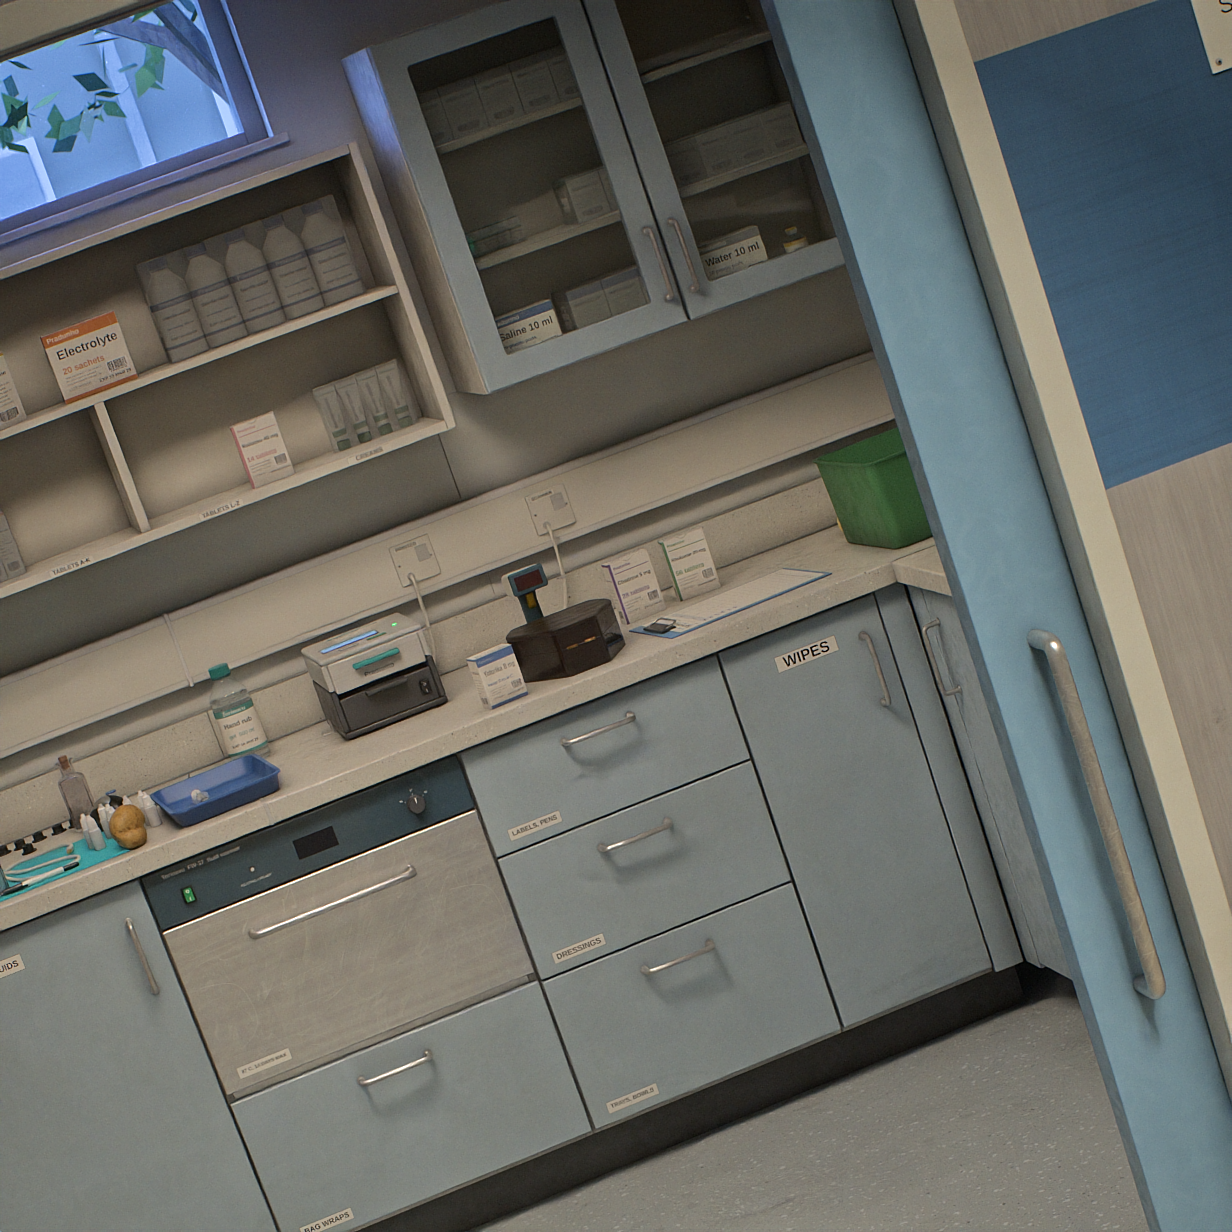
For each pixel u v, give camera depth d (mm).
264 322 5922
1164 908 3166
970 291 2985
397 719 5947
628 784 5826
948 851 5999
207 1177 5797
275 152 5994
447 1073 5862
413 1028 5850
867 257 2955
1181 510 3023
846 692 5886
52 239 5932
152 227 5960
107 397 5799
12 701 6061
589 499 6240
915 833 5976
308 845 5710
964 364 2999
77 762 6140
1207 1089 3220
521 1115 5913
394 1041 5826
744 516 6347
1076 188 2930
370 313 6092
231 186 5758
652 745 5820
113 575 6091
